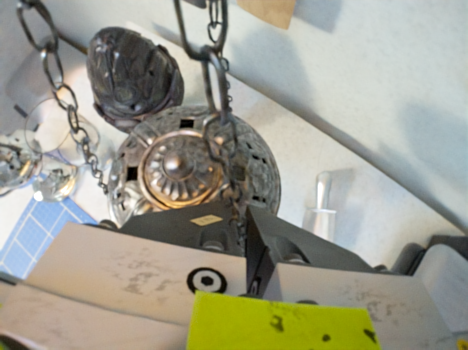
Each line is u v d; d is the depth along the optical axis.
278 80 0.429
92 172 0.116
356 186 0.405
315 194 0.403
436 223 0.395
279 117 0.424
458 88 0.226
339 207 0.399
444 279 0.267
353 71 0.308
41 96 0.784
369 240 0.391
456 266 0.269
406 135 0.345
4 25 0.709
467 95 0.225
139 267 0.055
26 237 0.382
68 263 0.050
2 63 0.786
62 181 0.388
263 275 0.078
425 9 0.184
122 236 0.061
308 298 0.057
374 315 0.055
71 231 0.058
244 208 0.147
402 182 0.460
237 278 0.058
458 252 0.296
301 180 0.406
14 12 0.714
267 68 0.417
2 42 0.739
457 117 0.257
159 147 0.142
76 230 0.058
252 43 0.380
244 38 0.380
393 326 0.053
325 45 0.299
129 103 0.284
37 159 0.303
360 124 0.396
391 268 0.352
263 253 0.083
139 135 0.155
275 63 0.392
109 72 0.249
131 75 0.262
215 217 0.097
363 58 0.280
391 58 0.254
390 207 0.400
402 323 0.054
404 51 0.236
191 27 0.431
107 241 0.058
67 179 0.390
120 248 0.058
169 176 0.131
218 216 0.100
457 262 0.271
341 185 0.406
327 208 0.399
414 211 0.399
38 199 0.394
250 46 0.390
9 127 0.967
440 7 0.173
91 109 0.425
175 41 0.509
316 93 0.398
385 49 0.249
